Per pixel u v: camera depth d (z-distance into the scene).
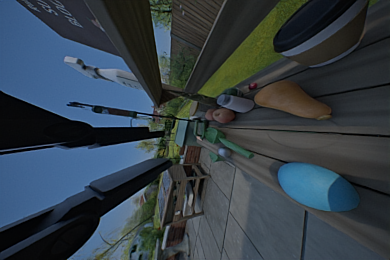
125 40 0.099
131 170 0.053
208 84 2.990
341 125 0.111
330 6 0.079
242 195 0.942
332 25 0.085
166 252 1.587
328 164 0.113
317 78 0.138
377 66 0.098
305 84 0.150
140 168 0.053
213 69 0.275
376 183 0.086
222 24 0.156
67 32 0.127
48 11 0.103
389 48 0.094
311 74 0.146
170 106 10.210
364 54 0.107
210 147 0.399
